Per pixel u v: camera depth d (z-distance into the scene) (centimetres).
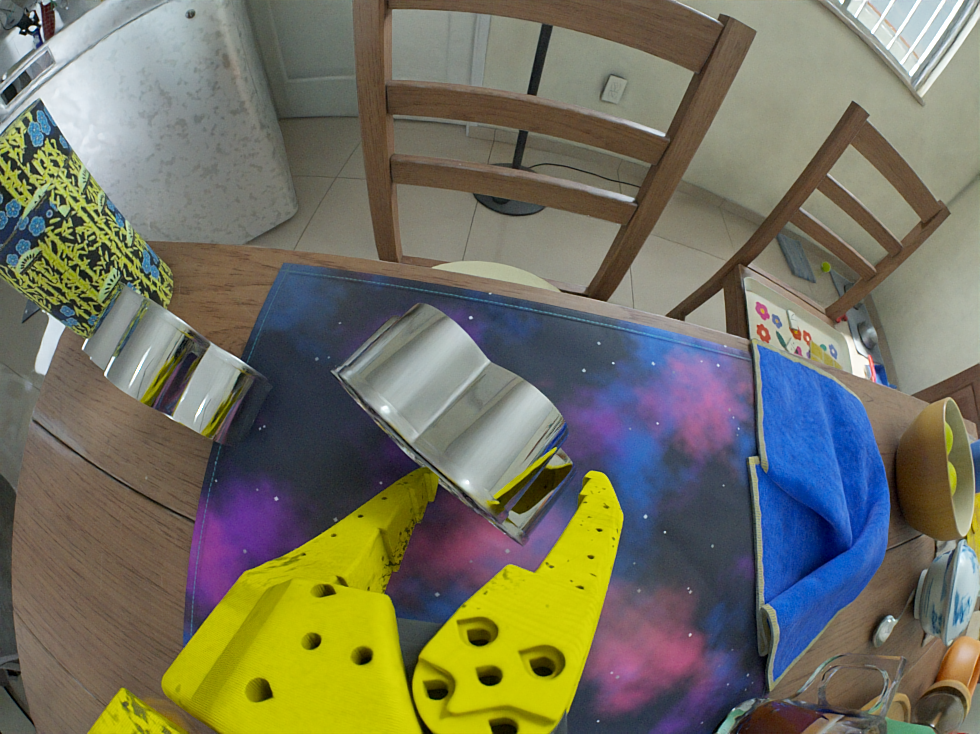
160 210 69.1
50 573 7.9
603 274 51.9
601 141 34.1
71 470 11.2
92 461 12.0
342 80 121.3
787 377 19.8
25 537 7.9
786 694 11.1
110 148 43.9
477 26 92.5
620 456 16.5
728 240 138.8
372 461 15.0
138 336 7.7
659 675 12.1
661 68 95.5
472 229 118.1
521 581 5.0
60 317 9.5
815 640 12.5
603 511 8.3
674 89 102.0
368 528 7.9
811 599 12.1
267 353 16.2
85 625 7.6
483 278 19.8
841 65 60.2
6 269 5.2
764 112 96.0
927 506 12.8
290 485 14.0
